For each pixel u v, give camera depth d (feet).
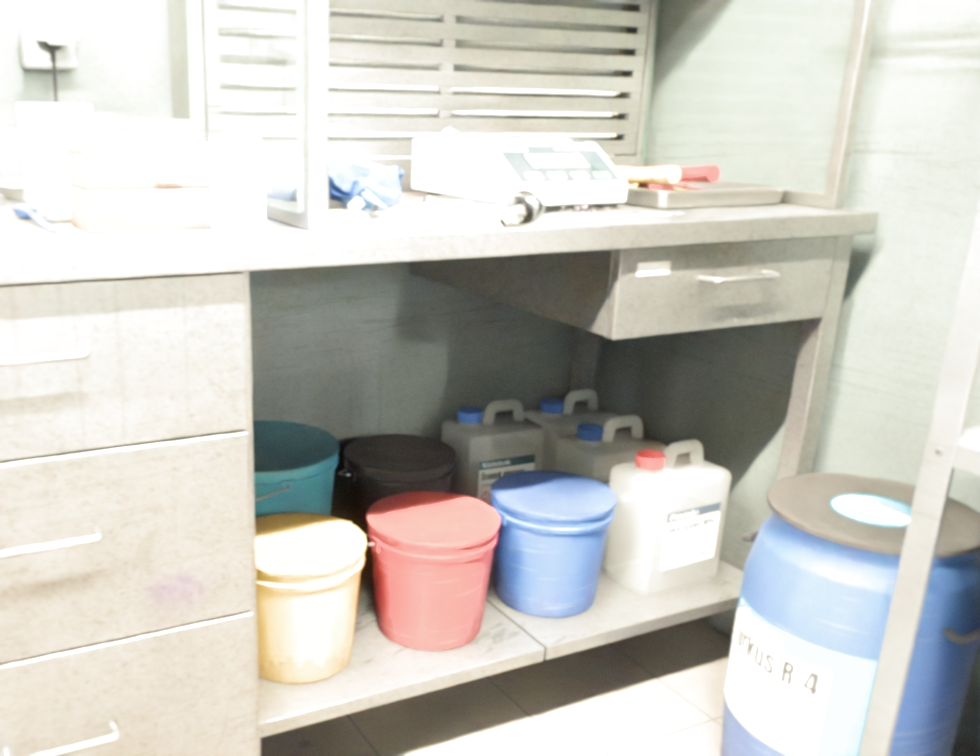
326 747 5.443
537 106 6.044
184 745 4.264
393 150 5.705
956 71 4.809
